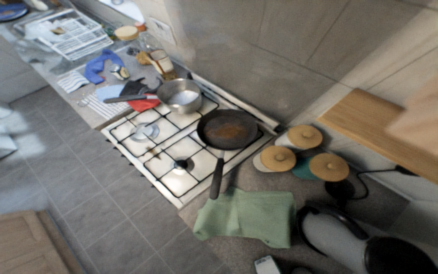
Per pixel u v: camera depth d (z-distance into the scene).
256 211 0.468
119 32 0.633
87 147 1.580
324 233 0.351
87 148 1.575
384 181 0.490
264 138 0.621
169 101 0.669
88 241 1.215
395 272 0.241
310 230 0.396
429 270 0.241
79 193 1.381
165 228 1.231
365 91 0.296
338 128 0.271
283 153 0.417
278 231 0.418
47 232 1.184
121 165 1.479
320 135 0.435
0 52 1.531
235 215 0.466
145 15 0.613
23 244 0.987
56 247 1.140
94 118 0.661
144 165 0.581
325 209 0.330
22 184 1.440
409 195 0.466
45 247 1.047
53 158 1.543
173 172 0.577
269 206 0.478
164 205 1.306
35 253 0.984
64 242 1.205
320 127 0.477
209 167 0.579
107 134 0.654
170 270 1.114
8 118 1.791
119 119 0.690
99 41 0.909
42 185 1.428
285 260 0.422
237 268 0.419
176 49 0.681
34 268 0.926
